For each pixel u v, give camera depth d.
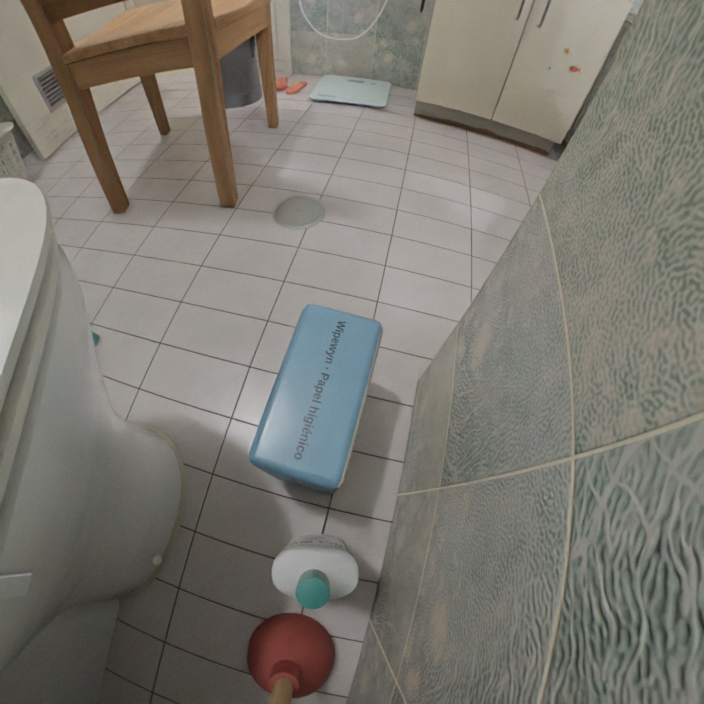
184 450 0.516
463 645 0.160
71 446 0.174
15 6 0.500
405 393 0.578
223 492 0.491
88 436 0.207
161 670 0.353
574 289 0.160
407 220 0.771
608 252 0.131
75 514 0.188
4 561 0.108
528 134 0.969
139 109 1.072
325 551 0.302
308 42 1.065
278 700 0.243
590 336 0.139
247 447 0.525
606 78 0.125
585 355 0.141
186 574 0.429
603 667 0.067
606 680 0.063
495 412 0.236
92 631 0.320
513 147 1.006
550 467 0.148
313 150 0.896
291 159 0.870
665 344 0.090
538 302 0.202
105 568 0.290
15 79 0.645
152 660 0.359
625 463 0.098
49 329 0.162
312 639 0.361
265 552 0.455
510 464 0.192
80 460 0.192
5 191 0.161
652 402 0.091
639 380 0.101
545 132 0.897
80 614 0.303
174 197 0.789
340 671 0.377
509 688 0.104
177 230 0.732
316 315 0.410
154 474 0.414
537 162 0.976
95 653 0.321
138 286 0.656
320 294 0.661
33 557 0.130
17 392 0.125
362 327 0.406
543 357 0.183
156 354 0.588
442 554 0.252
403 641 0.258
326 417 0.356
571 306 0.161
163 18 0.492
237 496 0.490
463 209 0.807
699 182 0.073
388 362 0.603
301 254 0.705
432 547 0.281
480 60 0.761
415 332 0.633
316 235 0.733
